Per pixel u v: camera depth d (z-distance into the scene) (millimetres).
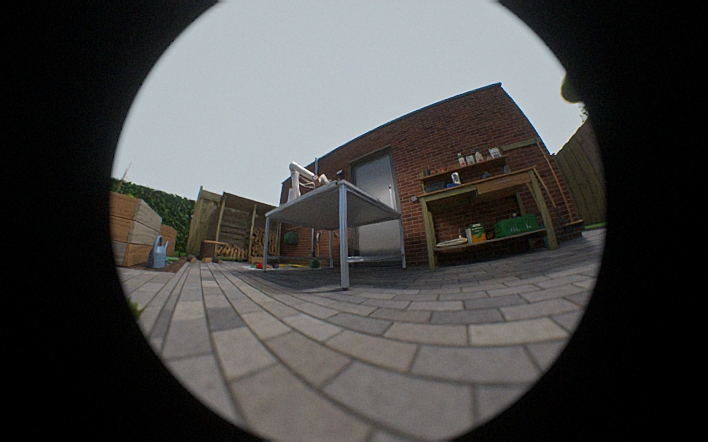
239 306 441
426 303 515
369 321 414
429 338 268
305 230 3763
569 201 964
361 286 995
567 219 883
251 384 124
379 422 87
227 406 74
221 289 616
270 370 166
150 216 764
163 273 583
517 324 201
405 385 144
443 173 1968
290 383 146
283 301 597
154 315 180
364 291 841
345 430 77
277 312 455
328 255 3109
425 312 428
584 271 241
